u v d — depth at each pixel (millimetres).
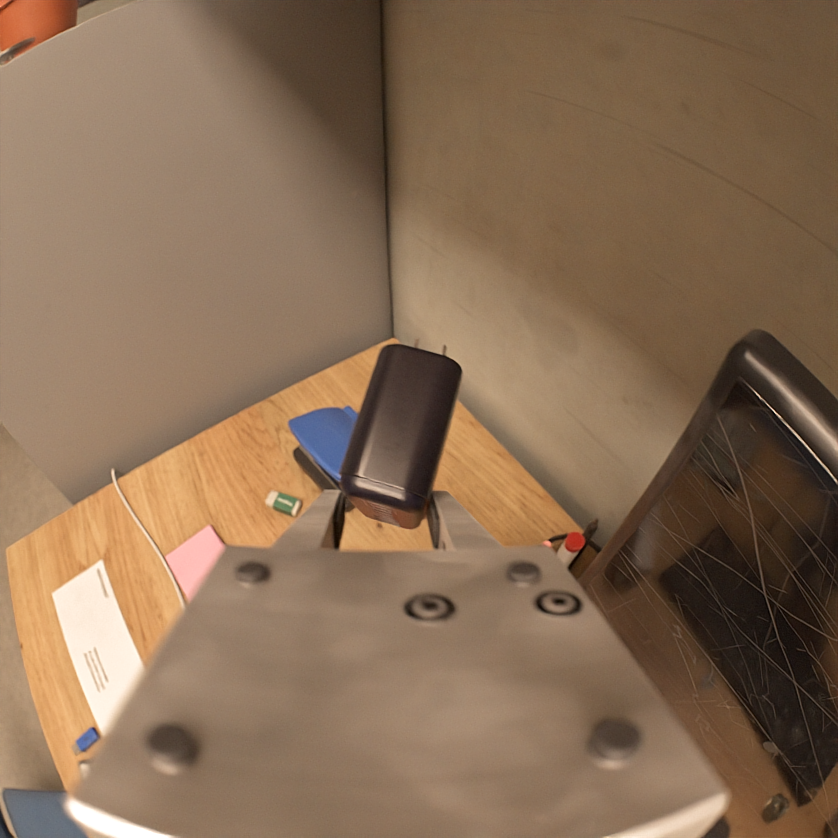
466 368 650
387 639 61
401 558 86
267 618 63
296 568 80
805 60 122
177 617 59
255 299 584
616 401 429
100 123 302
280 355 675
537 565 83
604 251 357
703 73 191
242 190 468
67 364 448
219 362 612
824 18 87
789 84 144
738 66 166
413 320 718
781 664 117
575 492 557
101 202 362
